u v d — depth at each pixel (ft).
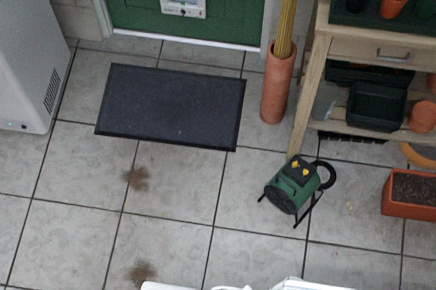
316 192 7.780
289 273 7.410
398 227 7.607
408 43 5.166
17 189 7.822
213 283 7.375
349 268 7.429
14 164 7.944
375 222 7.633
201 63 8.457
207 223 7.647
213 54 8.503
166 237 7.582
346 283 7.365
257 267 7.439
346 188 7.795
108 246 7.548
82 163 7.942
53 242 7.572
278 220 7.651
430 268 7.424
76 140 8.059
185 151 7.990
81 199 7.768
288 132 8.073
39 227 7.640
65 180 7.861
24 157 7.977
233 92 8.256
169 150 7.997
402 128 7.813
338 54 5.575
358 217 7.658
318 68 5.820
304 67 7.351
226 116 8.132
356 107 6.943
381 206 7.649
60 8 7.984
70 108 8.227
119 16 8.345
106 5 8.110
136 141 8.045
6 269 7.460
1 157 7.979
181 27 8.351
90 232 7.612
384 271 7.410
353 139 7.917
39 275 7.431
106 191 7.803
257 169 7.895
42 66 7.393
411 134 7.029
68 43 8.586
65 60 8.157
